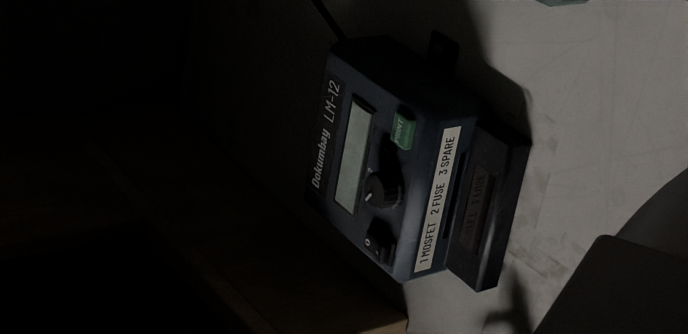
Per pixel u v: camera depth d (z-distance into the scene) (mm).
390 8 687
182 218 739
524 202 617
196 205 758
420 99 609
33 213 706
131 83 869
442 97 614
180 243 712
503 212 613
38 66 813
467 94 625
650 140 554
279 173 784
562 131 594
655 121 551
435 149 605
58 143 791
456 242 633
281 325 658
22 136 789
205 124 851
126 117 848
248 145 810
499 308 636
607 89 571
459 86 632
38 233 687
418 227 619
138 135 827
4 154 762
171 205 751
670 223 116
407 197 615
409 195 614
